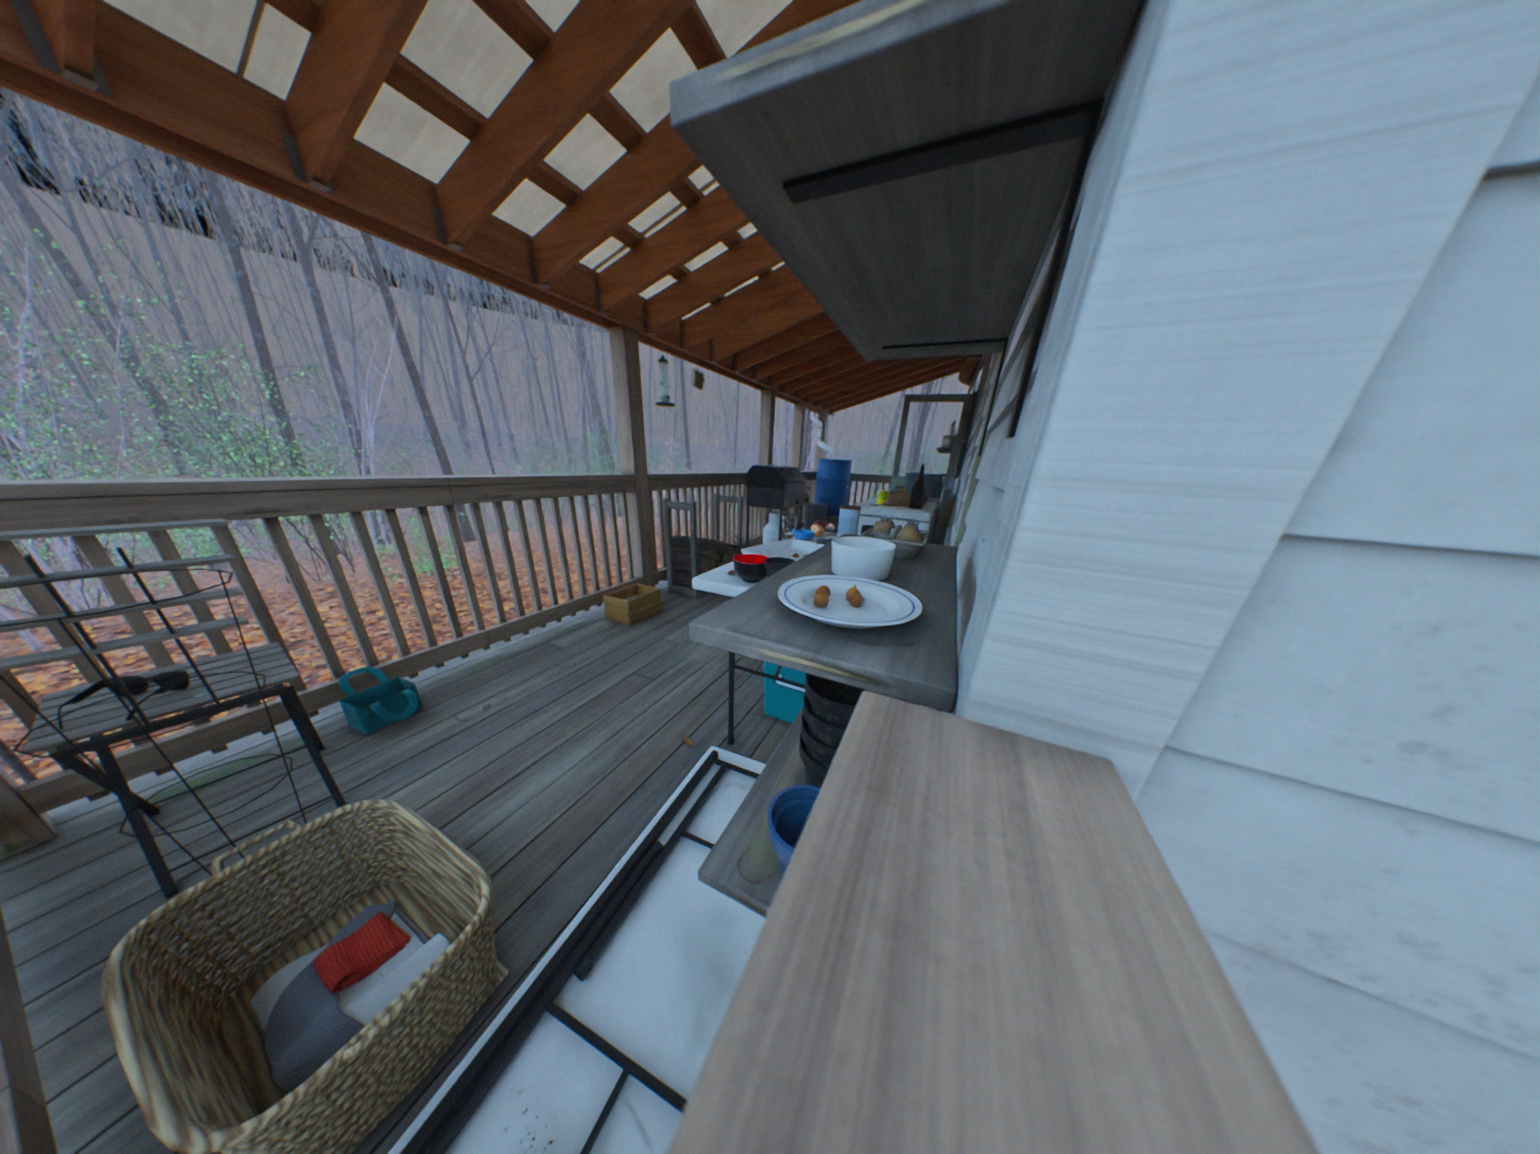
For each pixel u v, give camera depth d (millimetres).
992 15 169
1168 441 158
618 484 2706
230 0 999
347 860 958
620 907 967
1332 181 123
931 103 212
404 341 8536
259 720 1411
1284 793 193
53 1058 721
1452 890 177
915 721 229
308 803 1249
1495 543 139
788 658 325
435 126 1371
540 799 1303
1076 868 148
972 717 232
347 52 1015
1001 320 511
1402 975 193
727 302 2711
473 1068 687
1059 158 244
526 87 1239
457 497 1837
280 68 1133
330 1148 609
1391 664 162
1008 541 207
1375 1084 215
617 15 1065
